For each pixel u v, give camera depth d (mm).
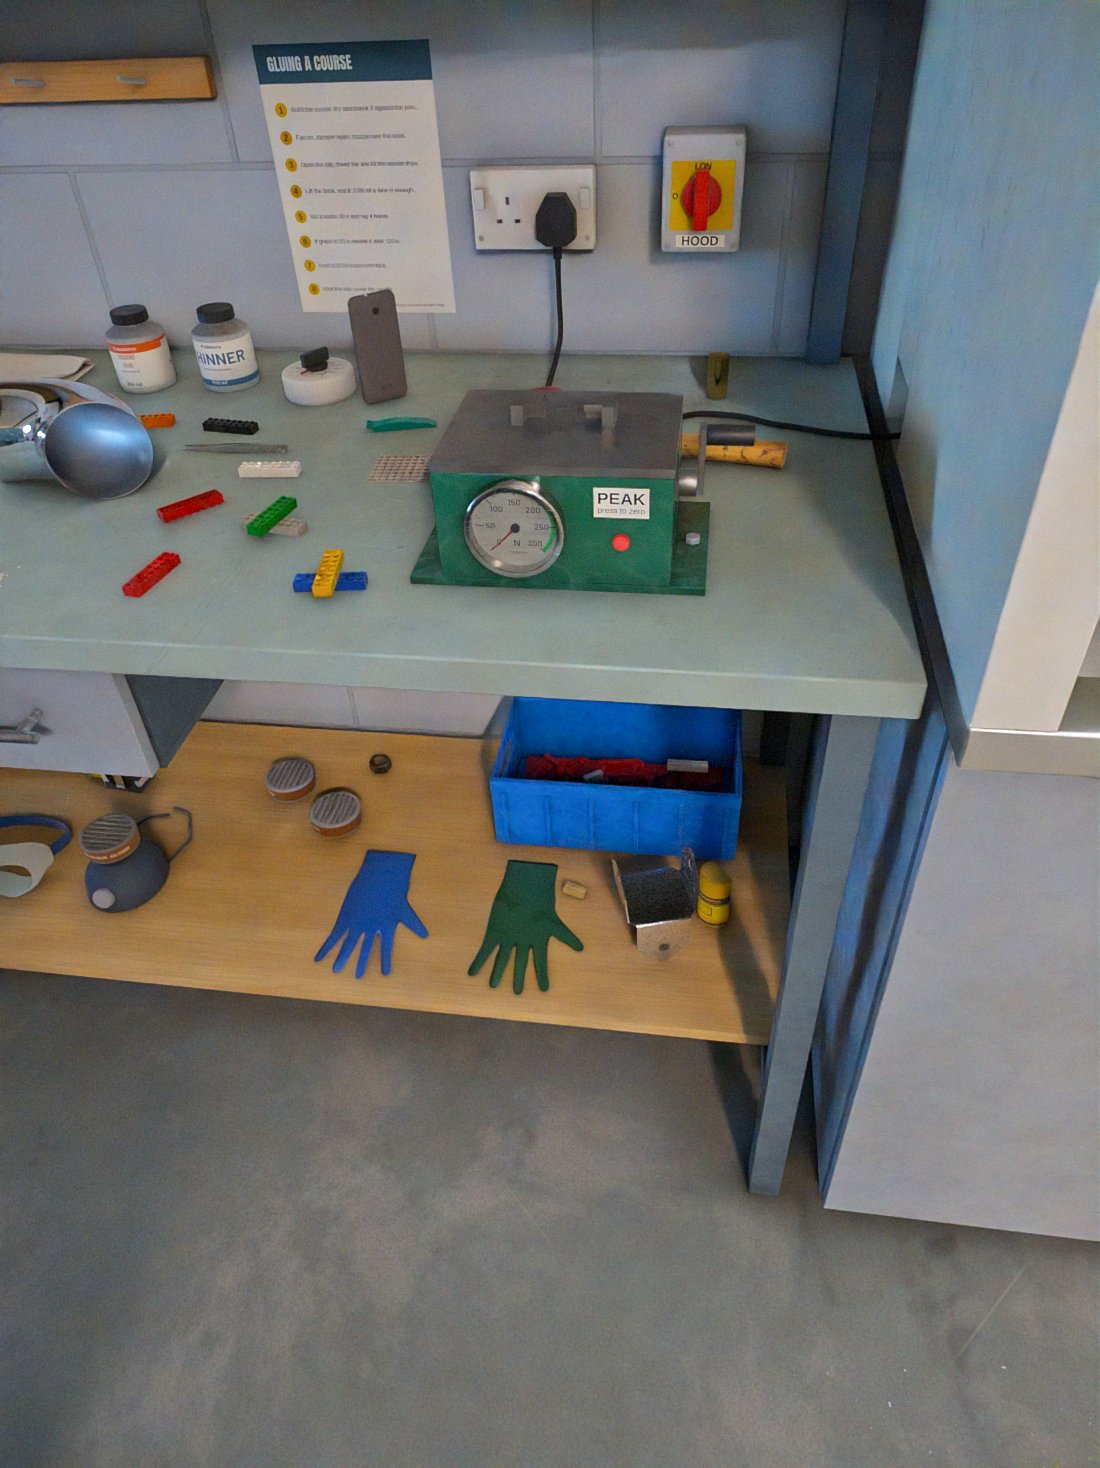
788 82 1106
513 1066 1527
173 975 1375
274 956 1393
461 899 1460
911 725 897
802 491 999
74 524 1006
